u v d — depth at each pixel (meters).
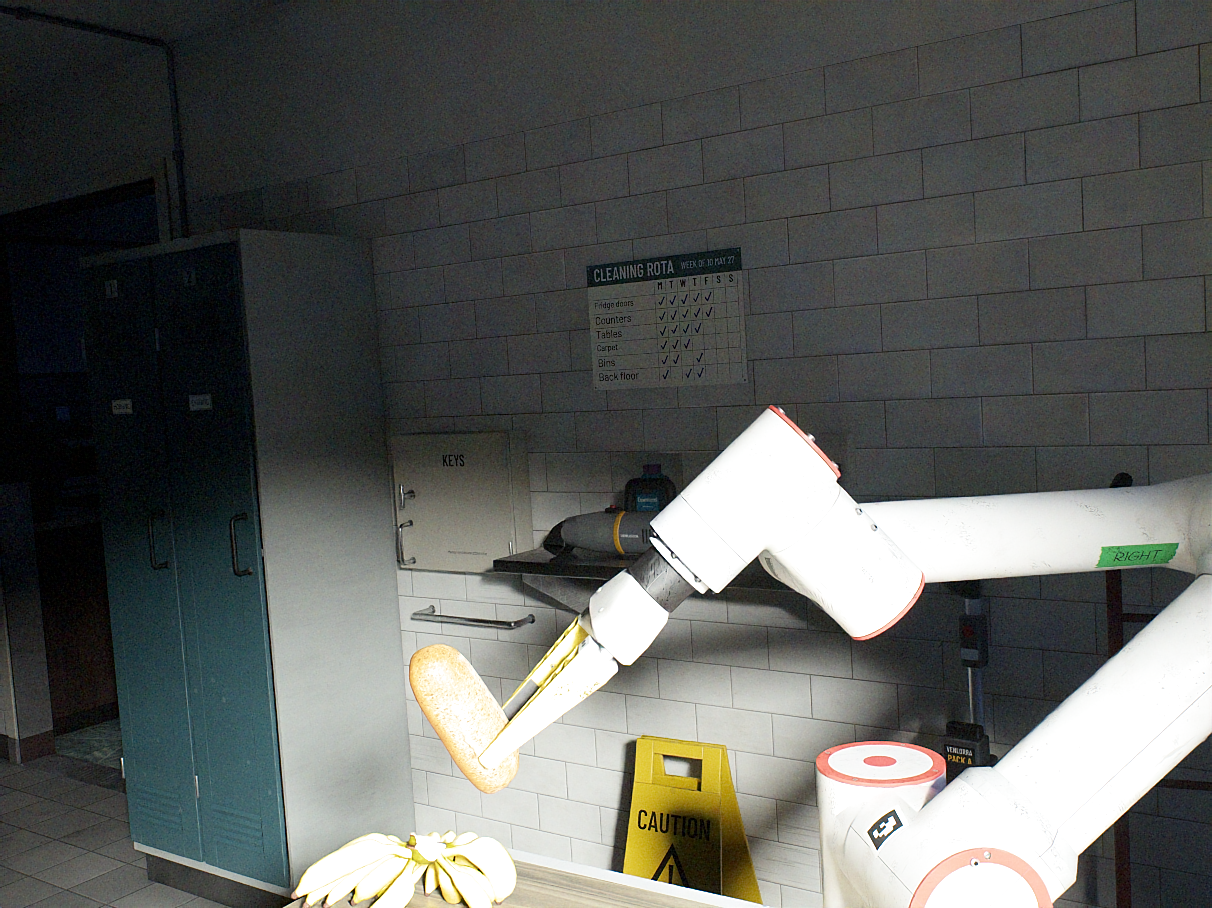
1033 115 2.214
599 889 1.361
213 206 3.617
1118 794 0.912
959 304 2.328
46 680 4.682
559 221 2.869
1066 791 0.910
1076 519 1.054
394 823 3.284
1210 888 2.165
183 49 3.628
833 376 2.496
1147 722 0.914
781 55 2.494
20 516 4.601
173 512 3.125
